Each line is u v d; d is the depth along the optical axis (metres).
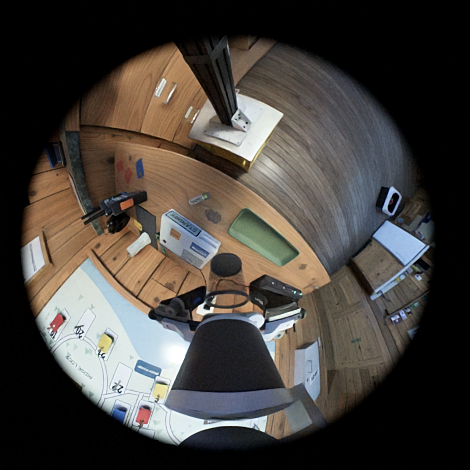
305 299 0.797
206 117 0.171
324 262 1.095
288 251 0.222
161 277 0.308
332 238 0.808
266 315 0.071
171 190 0.176
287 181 0.631
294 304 0.072
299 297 0.318
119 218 0.196
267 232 0.201
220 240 0.247
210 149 0.438
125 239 0.280
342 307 0.654
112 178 0.143
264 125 0.174
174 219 0.188
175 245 0.229
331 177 0.422
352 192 0.366
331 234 0.783
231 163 0.640
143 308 0.182
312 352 0.212
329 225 0.729
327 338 0.540
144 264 0.291
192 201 0.174
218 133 0.226
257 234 0.210
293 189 0.658
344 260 0.940
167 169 0.143
